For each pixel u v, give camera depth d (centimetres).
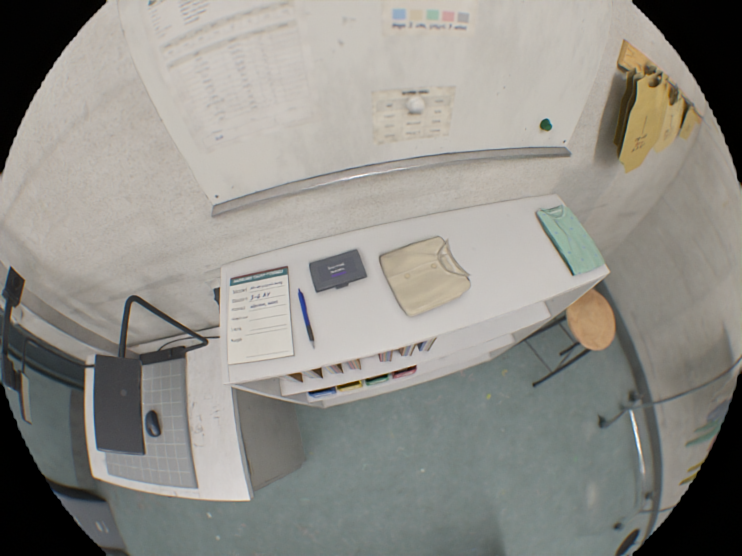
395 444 128.6
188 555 83.8
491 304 54.3
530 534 91.2
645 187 79.4
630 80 30.4
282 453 99.9
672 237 88.6
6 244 21.7
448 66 33.7
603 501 89.5
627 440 107.3
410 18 26.0
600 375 134.0
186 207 45.3
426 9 24.9
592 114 44.8
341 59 30.3
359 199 57.4
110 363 36.5
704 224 61.7
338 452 127.5
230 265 62.3
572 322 95.2
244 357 50.4
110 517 79.0
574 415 124.6
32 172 19.1
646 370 116.1
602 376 133.5
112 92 21.1
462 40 29.7
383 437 130.8
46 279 40.5
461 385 142.2
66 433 89.9
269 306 55.8
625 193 80.3
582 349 144.6
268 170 43.8
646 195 86.1
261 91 31.2
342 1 22.6
